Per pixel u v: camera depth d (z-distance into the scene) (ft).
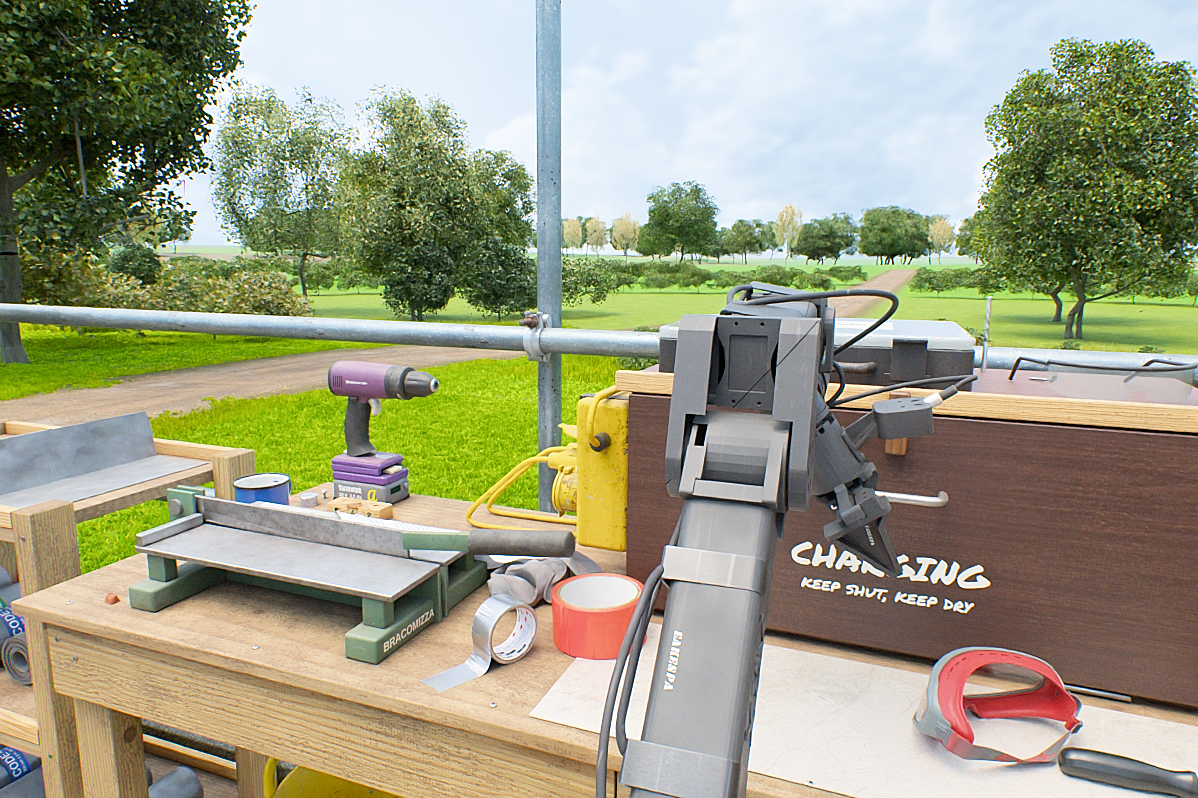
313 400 67.697
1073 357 3.814
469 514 4.296
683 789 1.247
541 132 4.826
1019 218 151.531
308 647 2.977
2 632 5.043
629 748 1.298
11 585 5.654
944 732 2.257
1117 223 139.446
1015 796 2.177
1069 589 2.641
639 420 3.122
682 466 1.593
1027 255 149.889
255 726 2.994
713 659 1.343
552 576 3.369
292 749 2.939
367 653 2.852
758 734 2.443
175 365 91.306
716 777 1.245
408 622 3.012
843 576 2.918
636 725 2.484
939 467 2.731
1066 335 154.326
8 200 89.942
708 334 1.582
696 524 1.480
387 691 2.680
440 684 2.722
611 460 3.255
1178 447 2.460
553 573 3.379
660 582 1.543
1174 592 2.529
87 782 3.571
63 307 6.500
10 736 4.372
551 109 4.793
